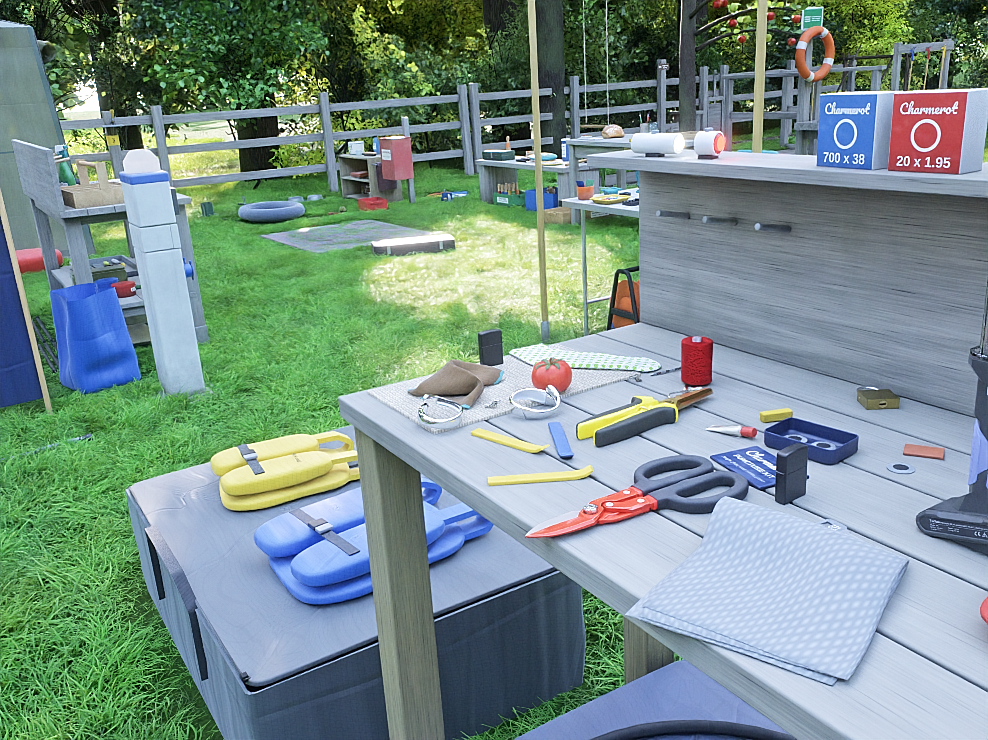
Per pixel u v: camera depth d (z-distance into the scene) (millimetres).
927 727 613
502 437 1124
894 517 886
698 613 743
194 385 3983
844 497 931
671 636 752
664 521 904
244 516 2159
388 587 1350
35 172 4674
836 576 749
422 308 5256
